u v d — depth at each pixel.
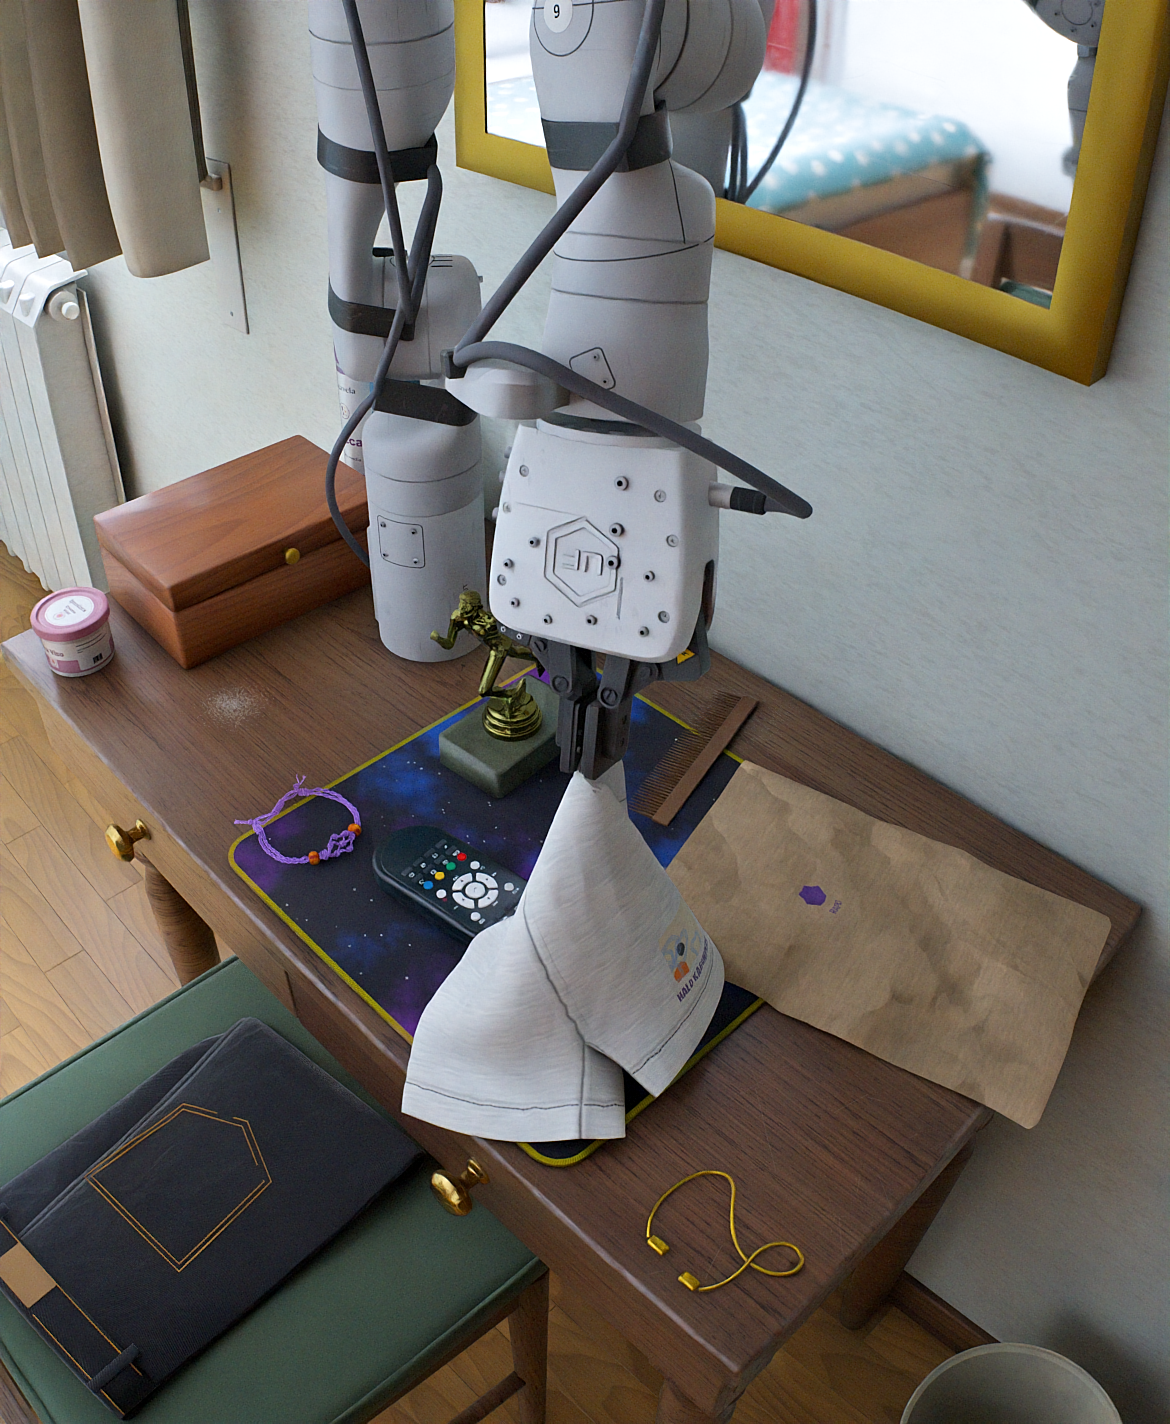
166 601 0.981
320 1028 0.864
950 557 0.834
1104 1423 0.969
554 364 0.489
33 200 1.236
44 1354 0.827
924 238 0.709
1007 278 0.681
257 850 0.858
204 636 1.015
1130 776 0.796
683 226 0.501
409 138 0.746
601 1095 0.683
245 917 0.823
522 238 1.005
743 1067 0.726
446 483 0.929
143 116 1.111
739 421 0.923
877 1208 0.649
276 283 1.322
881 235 0.731
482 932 0.772
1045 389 0.721
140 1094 1.003
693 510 0.537
